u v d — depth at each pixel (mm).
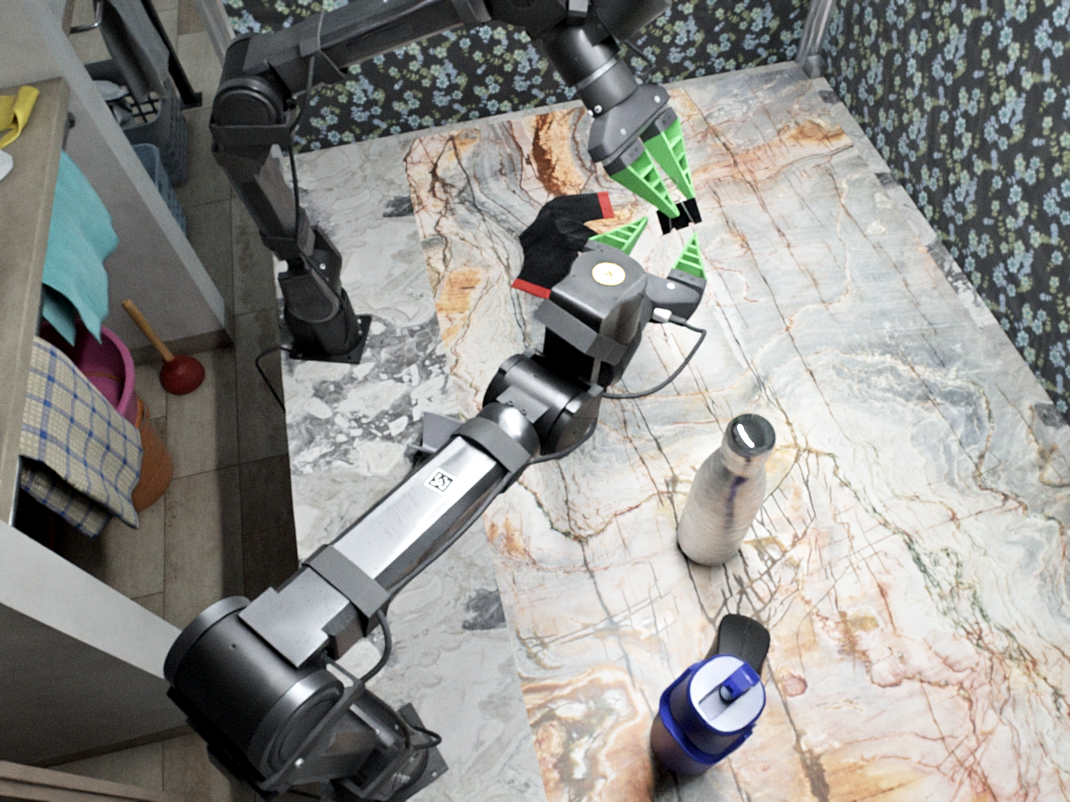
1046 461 932
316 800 1519
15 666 1066
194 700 418
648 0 641
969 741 772
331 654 464
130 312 1802
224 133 711
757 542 892
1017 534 885
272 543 1809
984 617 837
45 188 1231
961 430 958
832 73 1300
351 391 1022
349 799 706
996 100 952
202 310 1977
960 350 1021
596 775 770
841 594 856
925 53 1060
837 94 1300
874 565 872
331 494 945
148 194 1691
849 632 834
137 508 1843
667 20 1228
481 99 1269
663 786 762
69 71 1405
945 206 1095
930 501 910
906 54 1100
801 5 1263
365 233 1171
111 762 1567
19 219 1192
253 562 1786
